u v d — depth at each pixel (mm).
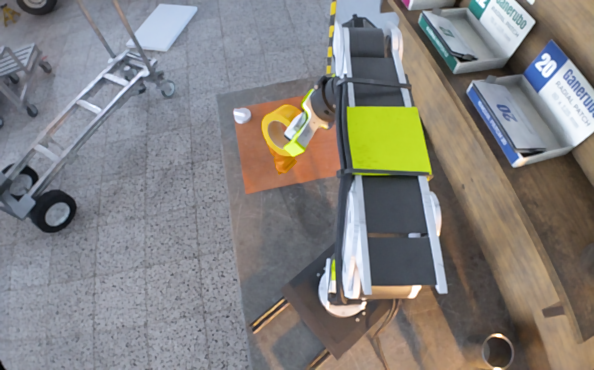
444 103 738
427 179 258
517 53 481
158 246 1622
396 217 236
